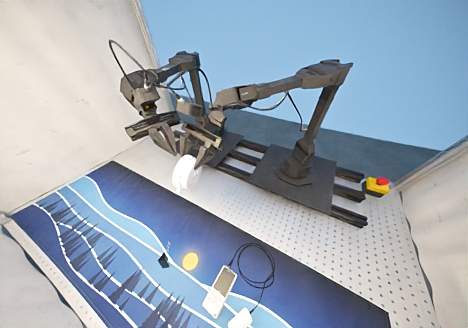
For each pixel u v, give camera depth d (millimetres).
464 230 453
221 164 811
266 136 2625
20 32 552
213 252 534
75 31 641
